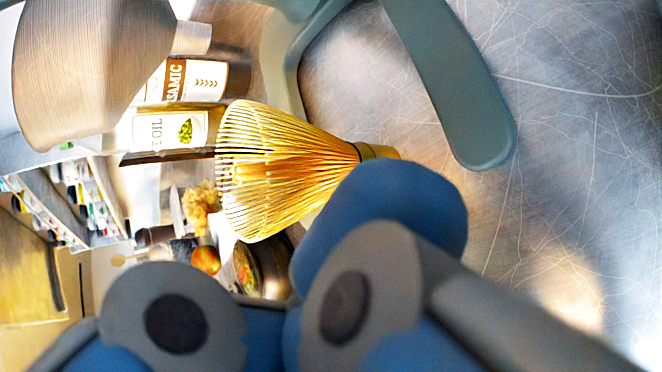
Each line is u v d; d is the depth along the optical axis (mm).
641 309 66
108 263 4448
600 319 86
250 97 306
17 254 236
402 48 148
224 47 285
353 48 176
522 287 122
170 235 585
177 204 479
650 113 53
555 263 107
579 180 92
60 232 401
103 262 4349
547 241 109
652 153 58
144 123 251
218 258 495
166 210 766
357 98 184
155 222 877
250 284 263
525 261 120
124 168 449
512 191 120
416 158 160
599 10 55
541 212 110
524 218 118
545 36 85
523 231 119
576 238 97
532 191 112
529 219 116
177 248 656
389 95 164
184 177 611
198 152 212
